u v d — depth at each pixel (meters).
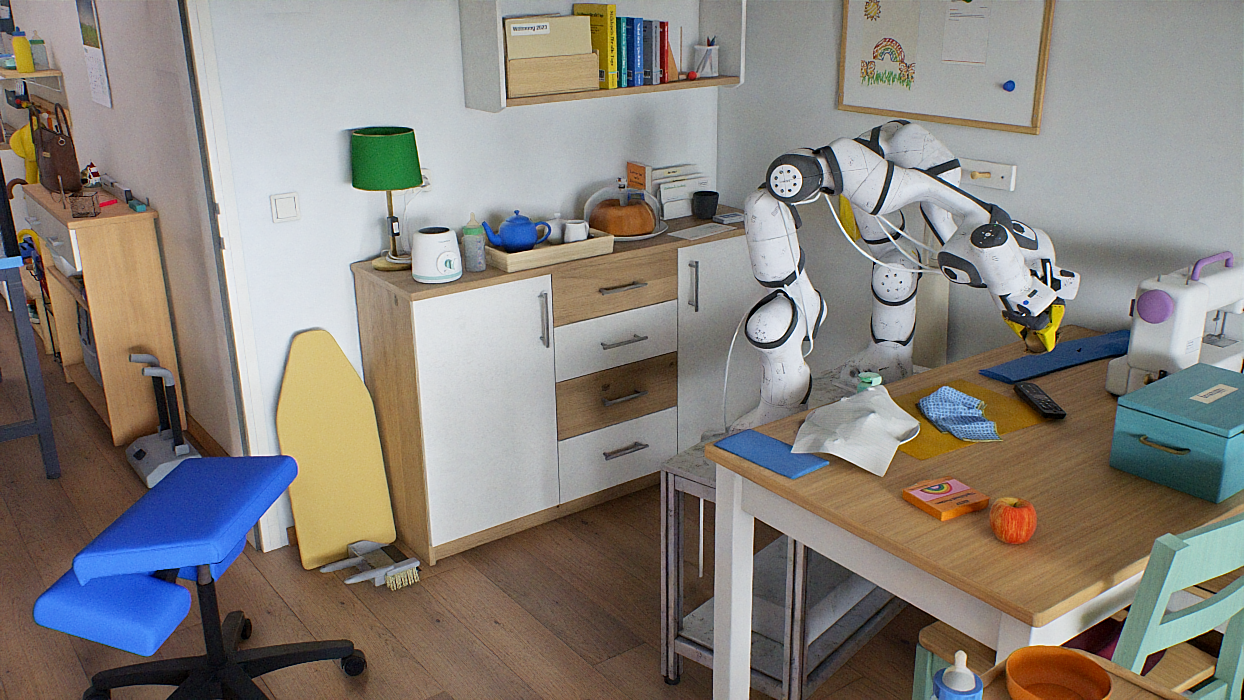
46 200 4.271
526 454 3.418
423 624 3.052
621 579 3.254
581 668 2.853
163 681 2.673
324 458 3.327
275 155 3.136
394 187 3.133
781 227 2.429
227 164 3.062
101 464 4.064
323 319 3.351
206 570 2.574
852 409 2.296
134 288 4.097
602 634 2.993
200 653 2.946
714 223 3.743
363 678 2.829
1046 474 2.173
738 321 3.803
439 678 2.823
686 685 2.780
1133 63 2.759
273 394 3.321
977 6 3.062
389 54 3.253
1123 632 1.789
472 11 3.278
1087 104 2.877
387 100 3.287
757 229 2.437
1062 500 2.070
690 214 3.878
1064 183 2.975
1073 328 3.002
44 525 3.632
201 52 2.947
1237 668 2.045
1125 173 2.833
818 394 2.986
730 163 4.035
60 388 4.795
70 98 4.897
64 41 4.740
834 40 3.517
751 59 3.836
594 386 3.505
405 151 3.134
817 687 2.591
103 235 3.987
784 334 2.411
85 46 4.400
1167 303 2.364
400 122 3.329
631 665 2.861
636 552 3.400
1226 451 2.014
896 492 2.109
